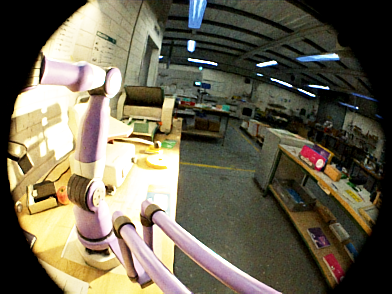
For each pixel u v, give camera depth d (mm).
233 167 3189
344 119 7247
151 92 1336
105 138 308
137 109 1394
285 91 10491
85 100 1017
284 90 10462
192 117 7267
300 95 10616
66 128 840
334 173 1263
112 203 583
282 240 1572
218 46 7255
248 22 3847
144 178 792
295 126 9257
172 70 7856
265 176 2454
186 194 2186
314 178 1398
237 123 7820
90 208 282
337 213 2063
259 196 2380
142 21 1638
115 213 181
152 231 233
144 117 1303
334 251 1086
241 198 2279
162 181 797
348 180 1340
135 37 1638
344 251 1050
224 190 2412
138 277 250
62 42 519
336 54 1947
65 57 610
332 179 1282
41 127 581
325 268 917
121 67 1547
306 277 1059
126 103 1432
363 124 5673
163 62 9112
